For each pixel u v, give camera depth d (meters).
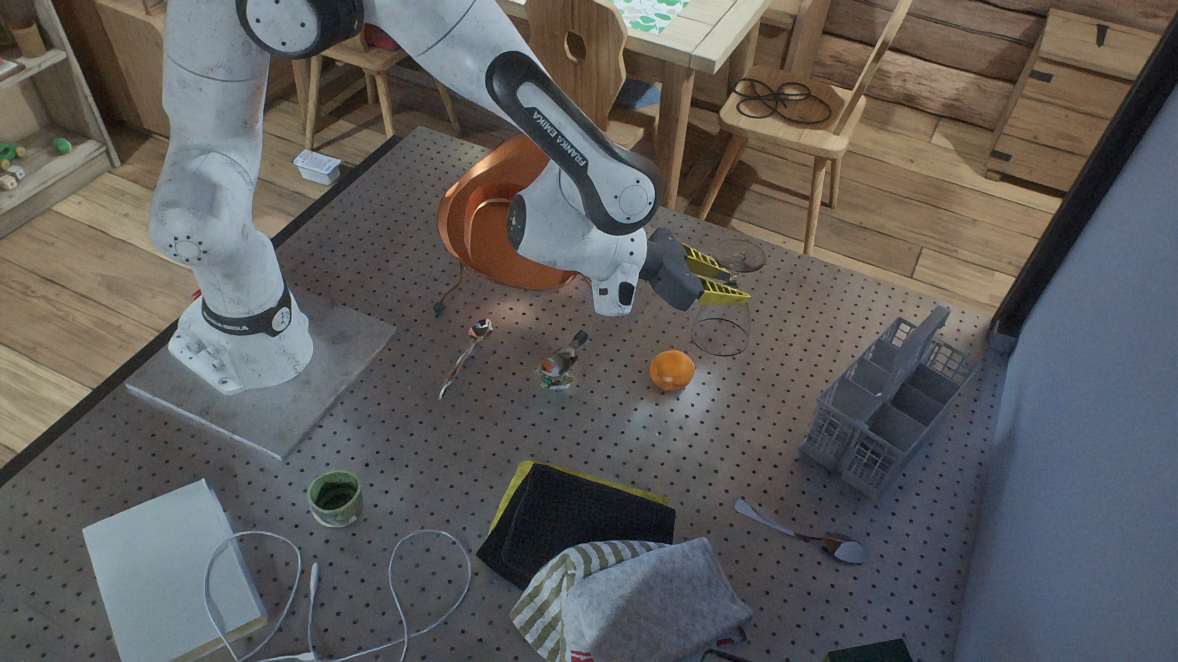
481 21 0.893
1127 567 0.692
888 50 3.359
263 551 1.117
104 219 2.730
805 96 2.609
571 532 1.108
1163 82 1.100
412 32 0.885
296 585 1.084
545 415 1.296
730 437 1.286
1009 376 1.374
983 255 2.846
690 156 3.144
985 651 0.957
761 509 1.203
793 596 1.115
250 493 1.176
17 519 1.130
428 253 1.531
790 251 1.589
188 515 1.117
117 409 1.260
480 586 1.101
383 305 1.436
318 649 1.033
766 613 1.097
